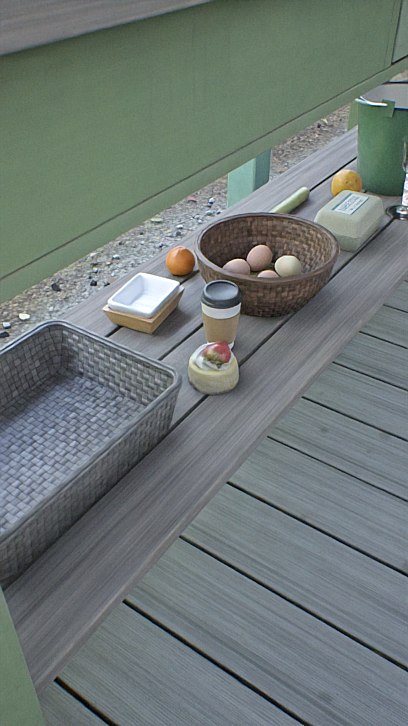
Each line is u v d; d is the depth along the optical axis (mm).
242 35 463
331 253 1172
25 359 967
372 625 968
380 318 1611
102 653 935
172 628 965
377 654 935
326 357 1058
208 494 835
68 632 684
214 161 490
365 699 884
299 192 1509
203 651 939
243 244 1278
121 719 864
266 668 918
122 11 320
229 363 975
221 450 892
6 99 318
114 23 319
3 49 273
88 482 774
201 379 974
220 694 889
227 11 439
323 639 951
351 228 1304
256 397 980
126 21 325
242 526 1111
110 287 1232
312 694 889
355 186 1489
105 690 894
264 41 489
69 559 754
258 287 1074
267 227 1270
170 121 429
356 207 1343
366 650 938
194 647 949
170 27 397
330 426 1306
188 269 1248
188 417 945
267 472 1208
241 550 1073
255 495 1168
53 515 738
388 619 976
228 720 863
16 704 521
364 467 1219
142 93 397
